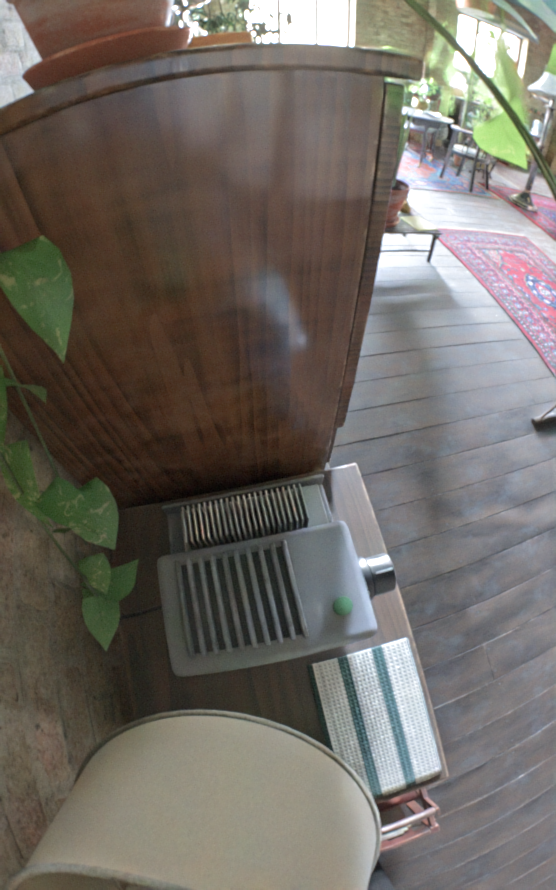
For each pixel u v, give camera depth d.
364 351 1.738
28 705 0.268
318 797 0.147
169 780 0.133
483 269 2.188
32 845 0.138
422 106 2.879
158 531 0.557
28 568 0.367
